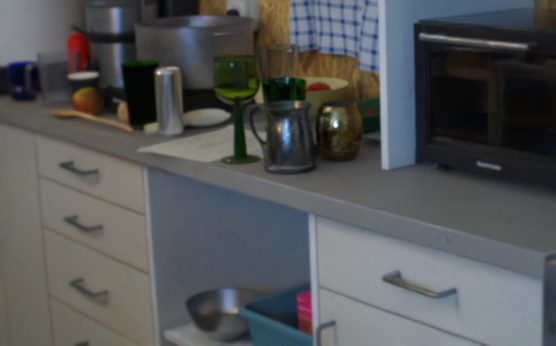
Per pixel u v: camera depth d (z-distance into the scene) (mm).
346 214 1890
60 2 3098
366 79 2761
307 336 2153
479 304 1738
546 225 1714
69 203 2771
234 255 2636
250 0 3040
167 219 2503
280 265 2730
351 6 2691
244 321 2423
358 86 2787
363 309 1952
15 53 3064
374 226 1839
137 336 2592
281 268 2733
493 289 1712
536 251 1586
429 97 2060
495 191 1929
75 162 2716
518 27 1902
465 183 1991
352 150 2182
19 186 2995
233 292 2558
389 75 2083
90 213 2690
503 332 1706
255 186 2078
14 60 3066
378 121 2448
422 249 1821
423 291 1770
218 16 2925
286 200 2011
